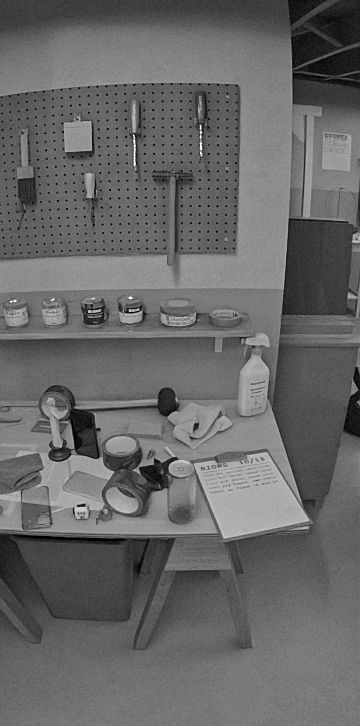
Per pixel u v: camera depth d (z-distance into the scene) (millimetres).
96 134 1237
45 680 1359
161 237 1376
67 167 1279
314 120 3865
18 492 1201
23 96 1176
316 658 1425
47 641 1514
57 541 1350
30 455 1339
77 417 1286
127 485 1085
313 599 1672
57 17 1078
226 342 1557
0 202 1320
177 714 1256
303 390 1838
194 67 1167
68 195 1316
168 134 1239
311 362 1782
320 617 1591
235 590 1321
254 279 1459
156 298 1488
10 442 1398
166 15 1087
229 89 1177
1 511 1127
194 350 1570
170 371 1605
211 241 1382
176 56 1151
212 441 1404
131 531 1087
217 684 1364
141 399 1549
